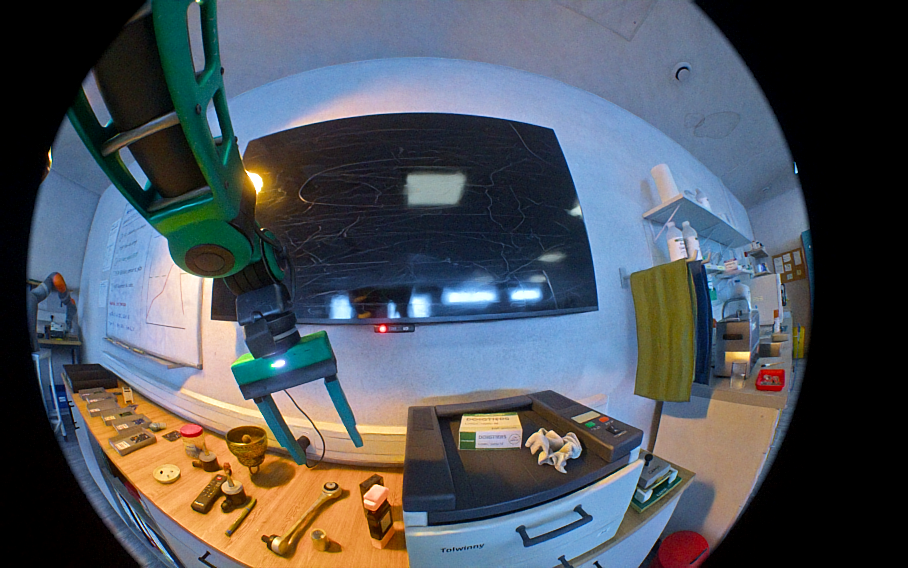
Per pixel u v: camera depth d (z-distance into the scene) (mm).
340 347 609
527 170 616
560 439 261
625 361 616
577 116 798
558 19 459
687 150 894
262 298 216
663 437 472
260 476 394
